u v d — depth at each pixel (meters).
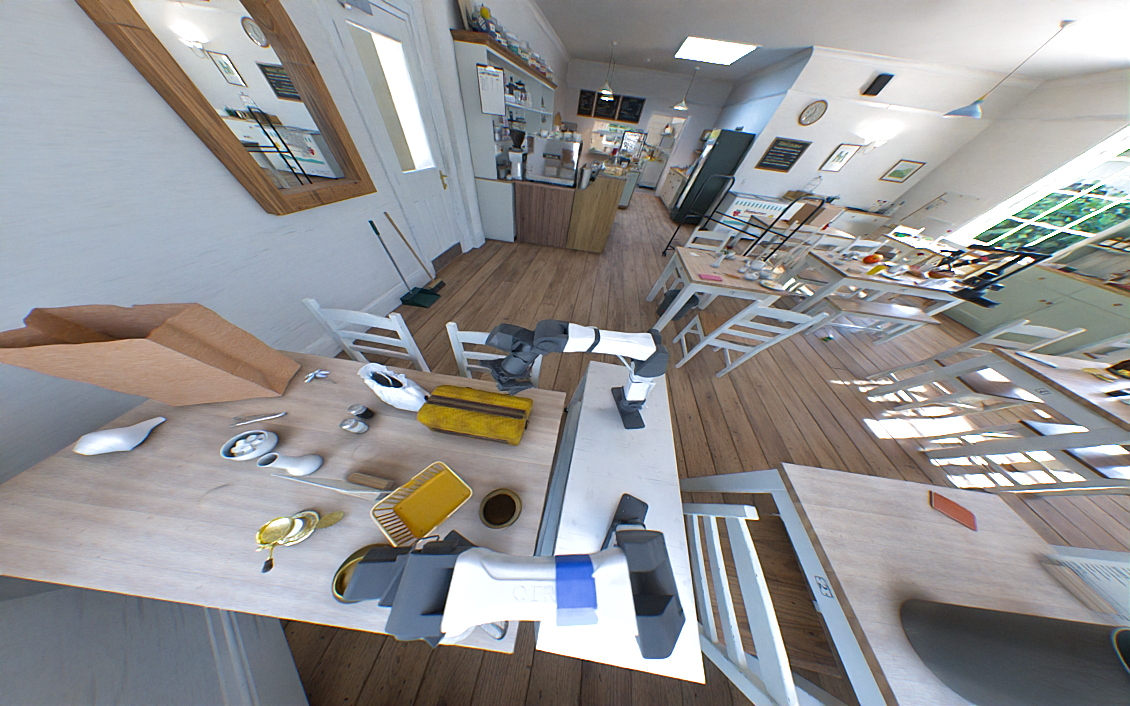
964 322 3.180
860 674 0.514
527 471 0.670
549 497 1.052
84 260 0.783
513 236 3.555
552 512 1.004
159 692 0.571
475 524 0.572
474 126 2.524
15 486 0.534
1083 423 1.187
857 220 4.610
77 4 0.681
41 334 0.496
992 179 3.461
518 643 0.867
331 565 0.497
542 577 0.243
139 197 0.848
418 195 2.129
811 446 1.590
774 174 4.455
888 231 4.237
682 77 5.571
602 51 4.695
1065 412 1.234
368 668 0.796
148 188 0.860
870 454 1.593
